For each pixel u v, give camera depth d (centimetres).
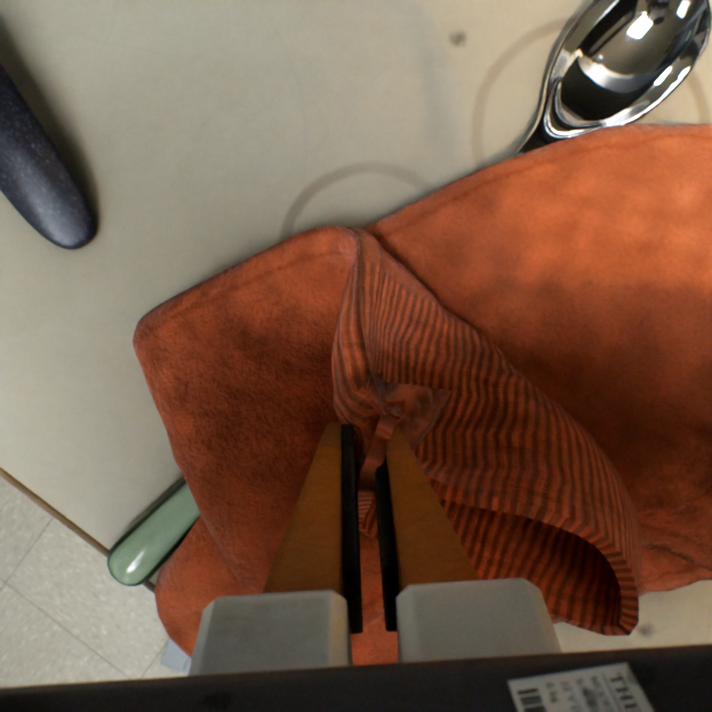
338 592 6.4
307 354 12.8
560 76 15.0
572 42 14.7
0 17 16.0
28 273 15.8
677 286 13.1
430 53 15.5
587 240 13.6
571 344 13.8
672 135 13.3
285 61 15.7
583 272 13.6
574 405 13.8
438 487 10.5
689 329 13.0
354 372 10.4
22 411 15.7
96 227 15.8
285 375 12.6
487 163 15.4
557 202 13.7
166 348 12.6
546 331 13.9
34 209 15.1
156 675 105.8
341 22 15.6
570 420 12.3
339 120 15.6
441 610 5.7
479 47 15.4
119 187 15.8
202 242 15.6
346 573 7.4
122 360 15.7
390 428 9.7
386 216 14.3
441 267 13.9
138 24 15.8
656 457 13.3
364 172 15.5
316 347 12.9
